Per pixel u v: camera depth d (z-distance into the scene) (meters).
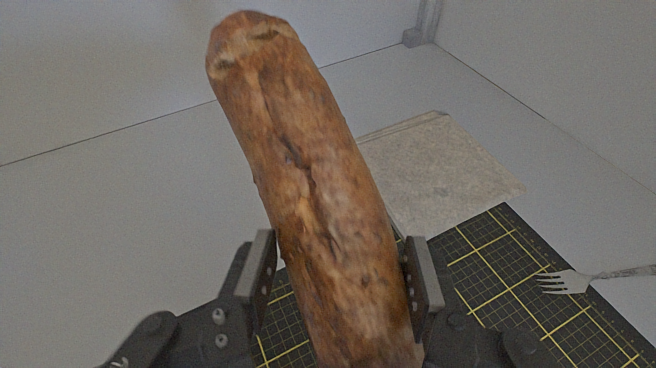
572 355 0.301
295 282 0.139
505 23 0.510
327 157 0.134
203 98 0.533
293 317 0.323
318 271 0.127
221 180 0.437
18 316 0.327
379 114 0.521
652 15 0.358
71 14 0.380
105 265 0.361
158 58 0.458
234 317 0.100
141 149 0.474
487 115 0.518
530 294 0.336
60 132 0.463
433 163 0.444
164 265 0.361
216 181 0.436
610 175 0.440
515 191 0.407
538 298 0.334
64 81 0.422
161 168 0.451
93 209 0.408
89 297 0.339
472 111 0.525
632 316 0.325
